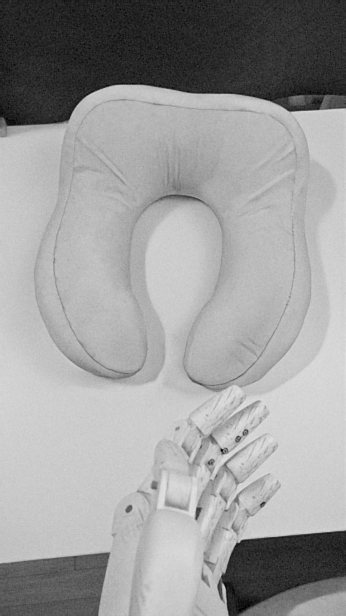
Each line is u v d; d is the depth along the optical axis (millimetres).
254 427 264
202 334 513
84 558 1161
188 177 583
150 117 532
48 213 616
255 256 526
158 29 548
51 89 609
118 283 523
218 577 252
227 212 567
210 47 572
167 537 159
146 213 620
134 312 520
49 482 511
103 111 531
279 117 529
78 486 511
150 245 605
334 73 652
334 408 543
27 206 619
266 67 621
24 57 560
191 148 555
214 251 604
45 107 634
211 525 253
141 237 608
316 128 669
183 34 554
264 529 501
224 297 518
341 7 562
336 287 592
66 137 552
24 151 646
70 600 1133
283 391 548
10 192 625
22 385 544
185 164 567
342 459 526
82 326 501
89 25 546
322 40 603
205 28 548
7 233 606
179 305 579
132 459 521
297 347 566
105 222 545
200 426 247
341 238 614
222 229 579
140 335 519
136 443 526
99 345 503
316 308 582
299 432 534
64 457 520
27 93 611
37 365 552
